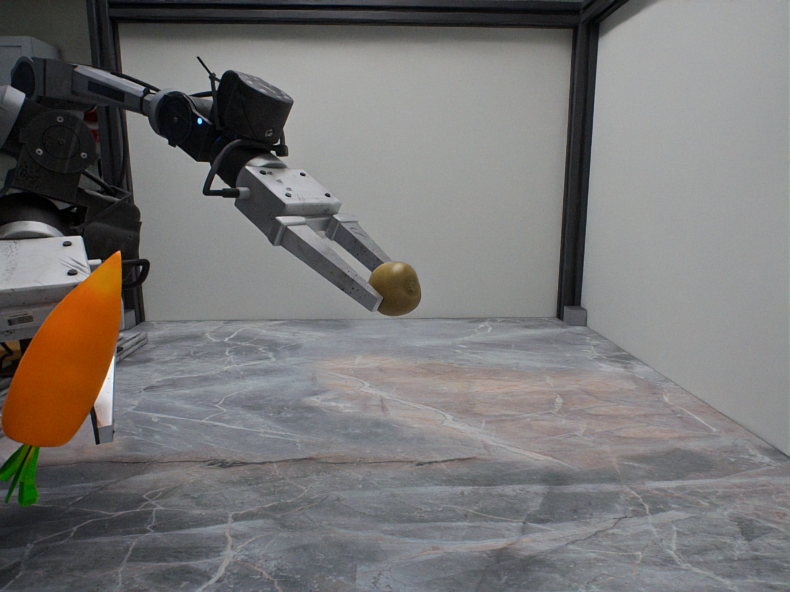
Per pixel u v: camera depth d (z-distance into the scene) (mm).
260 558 393
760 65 580
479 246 1119
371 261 482
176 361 851
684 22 724
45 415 254
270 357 873
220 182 1070
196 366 827
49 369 256
